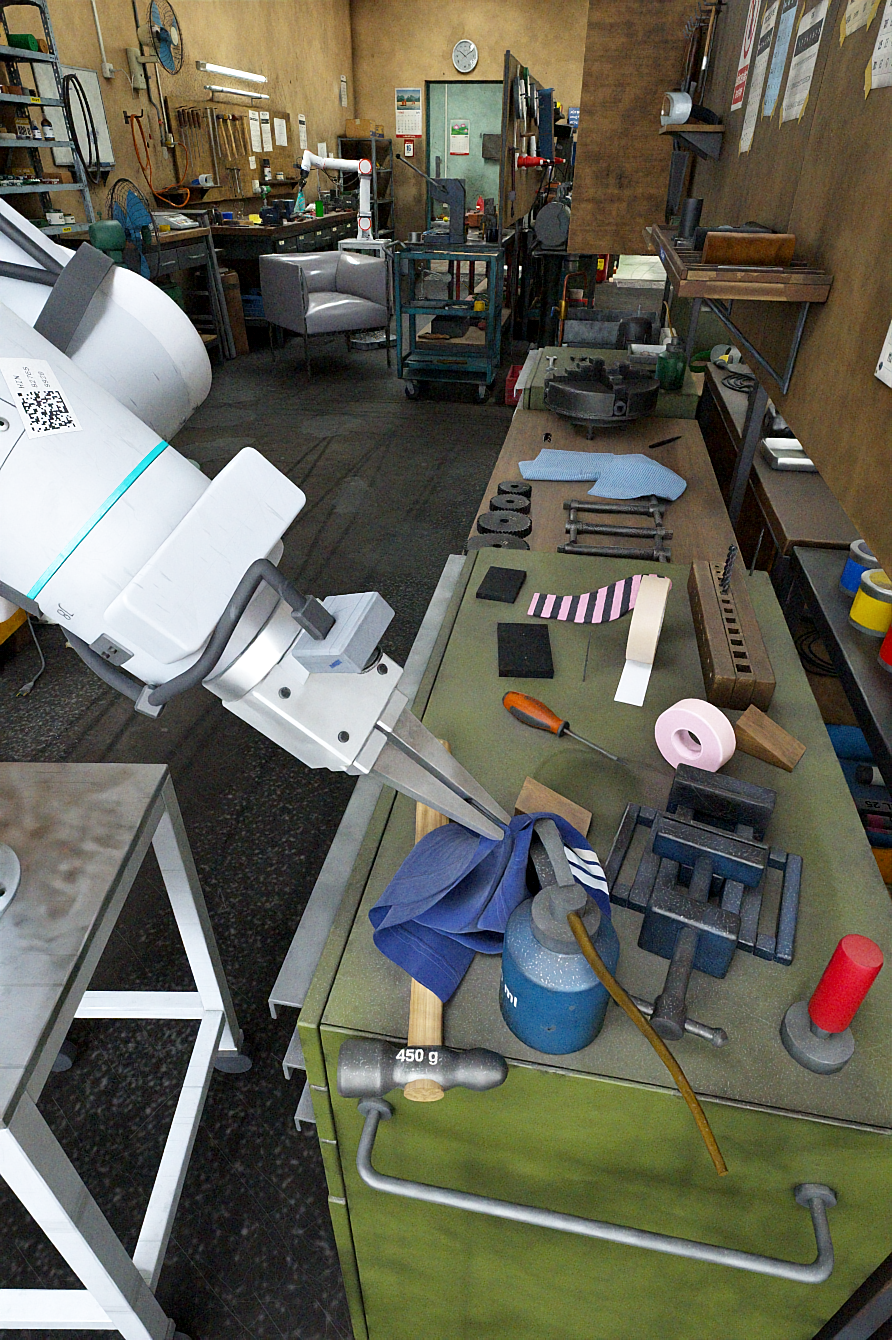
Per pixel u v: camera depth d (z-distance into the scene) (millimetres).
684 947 493
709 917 505
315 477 3695
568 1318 707
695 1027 451
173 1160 1001
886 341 711
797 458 1361
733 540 1242
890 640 831
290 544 3058
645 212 3130
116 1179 1161
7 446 290
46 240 410
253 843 1730
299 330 5157
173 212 5120
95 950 742
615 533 1239
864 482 738
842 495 795
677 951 492
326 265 5512
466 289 8968
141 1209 1129
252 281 7010
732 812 605
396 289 4510
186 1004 1184
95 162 4653
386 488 3583
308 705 375
